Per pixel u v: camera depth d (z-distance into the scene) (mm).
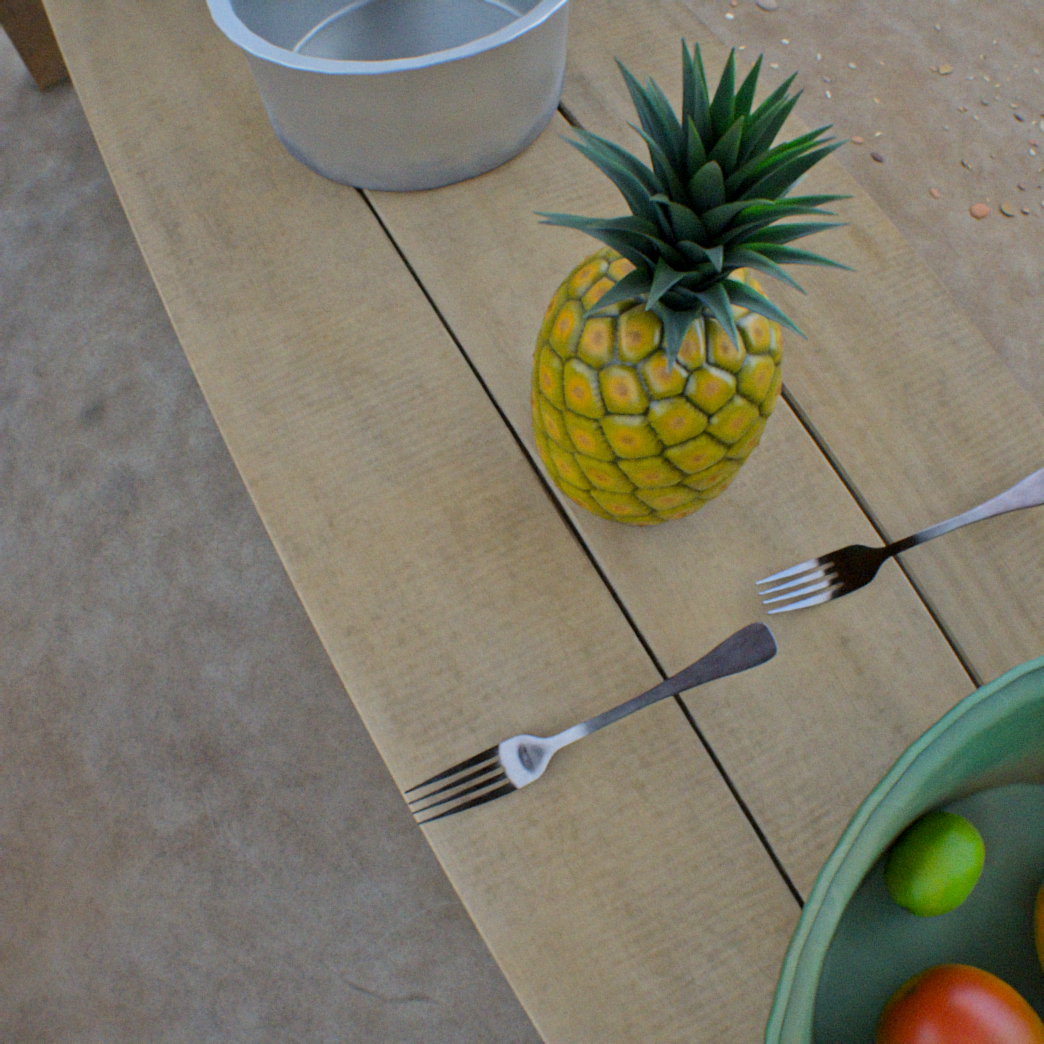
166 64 609
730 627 477
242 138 582
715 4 912
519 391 519
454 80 471
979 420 515
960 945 421
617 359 364
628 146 576
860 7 918
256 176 571
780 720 462
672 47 608
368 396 519
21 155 855
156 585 709
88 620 699
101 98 600
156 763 665
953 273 801
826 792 451
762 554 489
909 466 506
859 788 451
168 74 606
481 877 439
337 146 521
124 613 701
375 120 492
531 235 553
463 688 468
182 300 541
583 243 551
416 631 477
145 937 624
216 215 561
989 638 475
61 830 647
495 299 538
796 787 452
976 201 830
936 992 366
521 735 455
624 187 310
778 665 471
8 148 860
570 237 552
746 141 275
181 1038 601
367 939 627
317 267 547
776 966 424
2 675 684
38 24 809
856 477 504
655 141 284
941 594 483
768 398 385
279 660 691
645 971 425
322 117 497
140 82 604
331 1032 605
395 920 632
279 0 558
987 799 445
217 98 595
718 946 428
